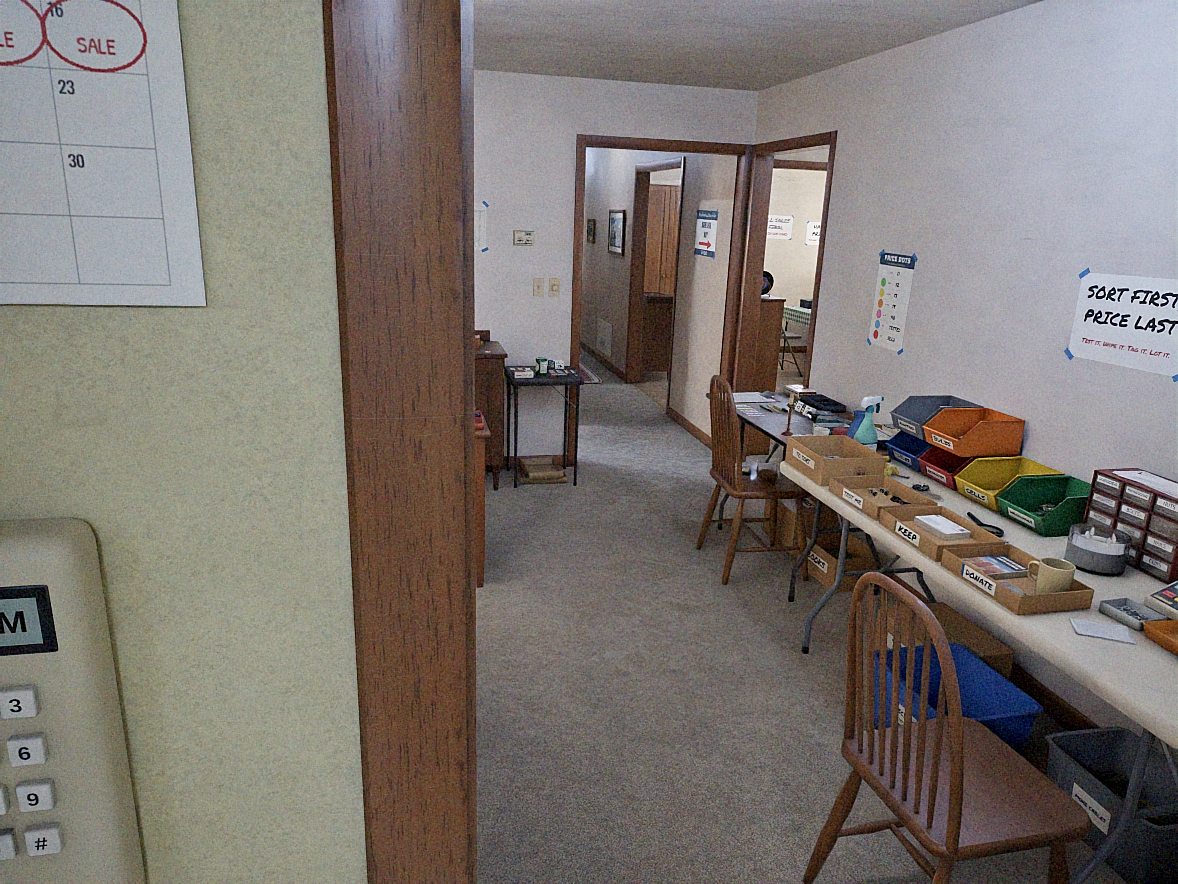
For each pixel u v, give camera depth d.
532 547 4.172
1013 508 2.645
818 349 4.453
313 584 0.415
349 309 0.369
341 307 0.370
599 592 3.704
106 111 0.333
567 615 3.481
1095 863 1.937
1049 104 2.828
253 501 0.396
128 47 0.328
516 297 5.123
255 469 0.392
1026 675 2.998
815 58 4.002
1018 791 1.816
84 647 0.363
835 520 4.168
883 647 1.745
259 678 0.423
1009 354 3.049
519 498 4.873
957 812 1.606
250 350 0.377
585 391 7.859
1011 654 2.918
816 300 4.438
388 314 0.373
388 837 0.453
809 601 3.692
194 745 0.425
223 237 0.361
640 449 5.983
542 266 5.105
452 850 0.469
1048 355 2.865
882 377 3.864
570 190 5.012
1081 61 2.691
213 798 0.436
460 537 0.418
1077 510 2.538
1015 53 2.977
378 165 0.355
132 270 0.351
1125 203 2.543
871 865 2.187
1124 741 2.454
